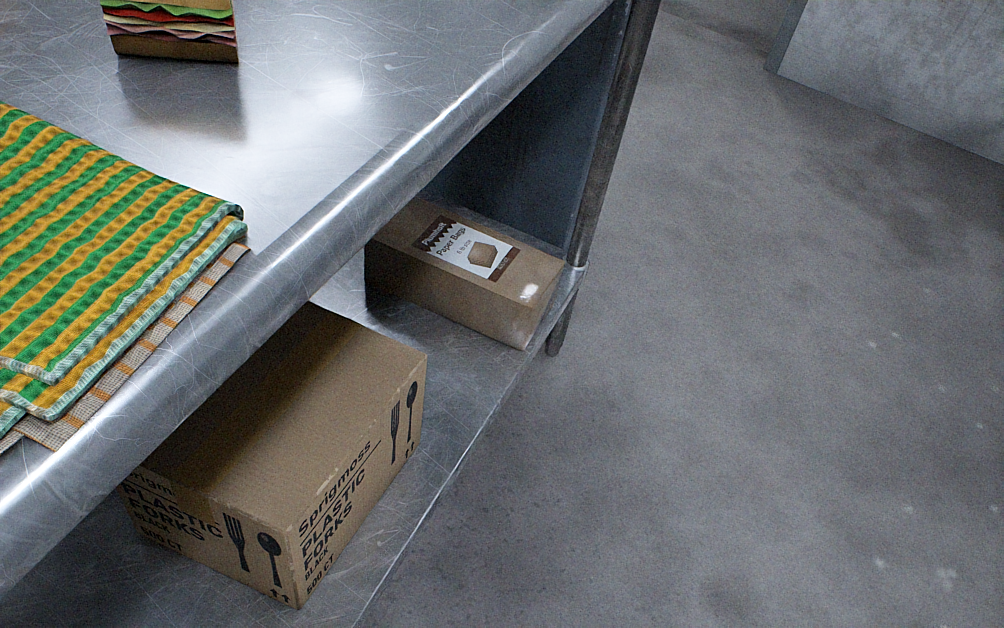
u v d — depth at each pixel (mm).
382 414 909
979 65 2509
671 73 2590
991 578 1527
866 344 1906
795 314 1920
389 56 515
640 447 1546
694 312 1843
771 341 1836
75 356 298
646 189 2126
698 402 1659
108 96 426
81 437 298
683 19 2883
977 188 2542
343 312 1255
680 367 1715
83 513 305
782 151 2420
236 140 426
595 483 1467
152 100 432
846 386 1793
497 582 1296
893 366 1875
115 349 309
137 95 432
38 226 334
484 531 1352
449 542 1324
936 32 2489
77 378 296
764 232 2117
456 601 1260
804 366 1805
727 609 1357
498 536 1352
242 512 791
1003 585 1522
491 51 548
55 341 299
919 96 2639
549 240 1761
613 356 1692
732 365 1755
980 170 2628
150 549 944
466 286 1226
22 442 288
